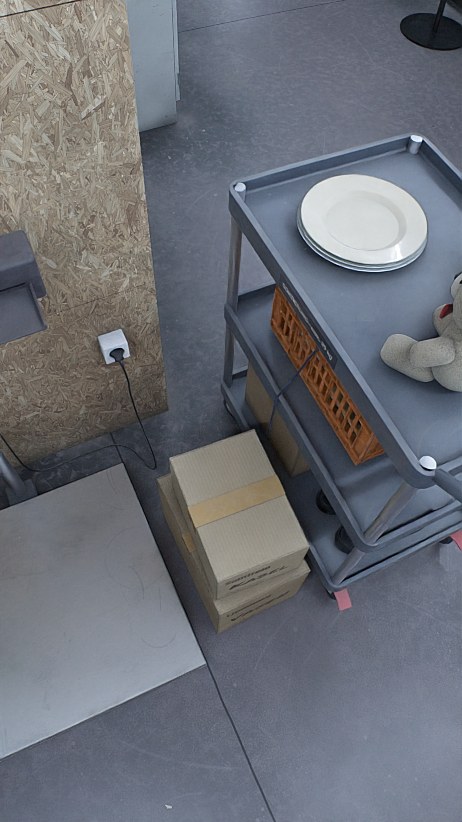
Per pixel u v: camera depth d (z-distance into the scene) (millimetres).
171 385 1946
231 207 1143
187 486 1299
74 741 1426
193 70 2853
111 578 1549
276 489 1300
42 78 880
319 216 1097
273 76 2848
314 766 1416
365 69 2910
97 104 954
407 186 1191
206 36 3016
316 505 1575
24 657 1444
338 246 1058
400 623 1593
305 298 995
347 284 1053
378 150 1223
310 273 1063
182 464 1325
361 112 2725
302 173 1185
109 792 1374
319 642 1563
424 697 1501
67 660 1444
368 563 1501
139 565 1569
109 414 1762
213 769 1407
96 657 1451
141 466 1800
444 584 1649
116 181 1096
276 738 1445
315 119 2684
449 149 2612
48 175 1023
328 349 970
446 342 844
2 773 1384
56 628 1481
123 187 1114
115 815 1351
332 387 1330
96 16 838
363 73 2891
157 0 2157
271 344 1401
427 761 1426
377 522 1061
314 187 1129
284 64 2905
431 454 891
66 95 918
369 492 1222
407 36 3067
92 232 1172
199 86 2785
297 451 1471
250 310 1449
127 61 915
